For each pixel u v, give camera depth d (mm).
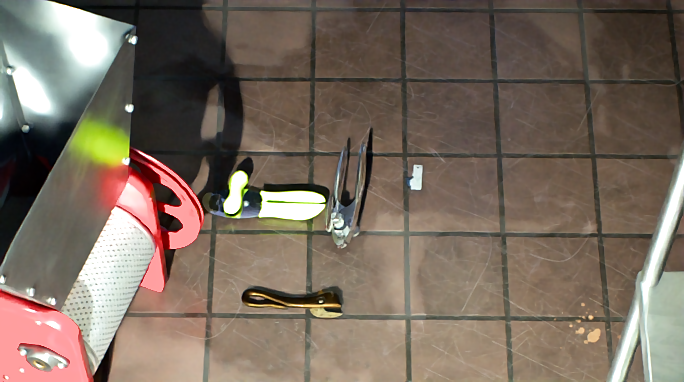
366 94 2805
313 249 2648
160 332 2573
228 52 2854
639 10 2893
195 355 2552
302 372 2535
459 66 2833
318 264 2633
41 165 2397
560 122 2771
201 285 2616
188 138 2762
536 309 2587
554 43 2857
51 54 2265
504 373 2530
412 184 2706
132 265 2418
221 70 2834
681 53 2843
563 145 2747
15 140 2339
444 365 2539
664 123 2768
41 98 2317
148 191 2382
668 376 1959
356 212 2648
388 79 2821
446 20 2885
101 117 2170
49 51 2263
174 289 2613
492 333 2566
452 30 2874
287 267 2631
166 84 2820
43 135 2356
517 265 2629
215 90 2812
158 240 2499
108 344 2406
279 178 2719
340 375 2532
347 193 2702
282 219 2678
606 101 2792
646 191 2698
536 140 2753
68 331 2252
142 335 2571
